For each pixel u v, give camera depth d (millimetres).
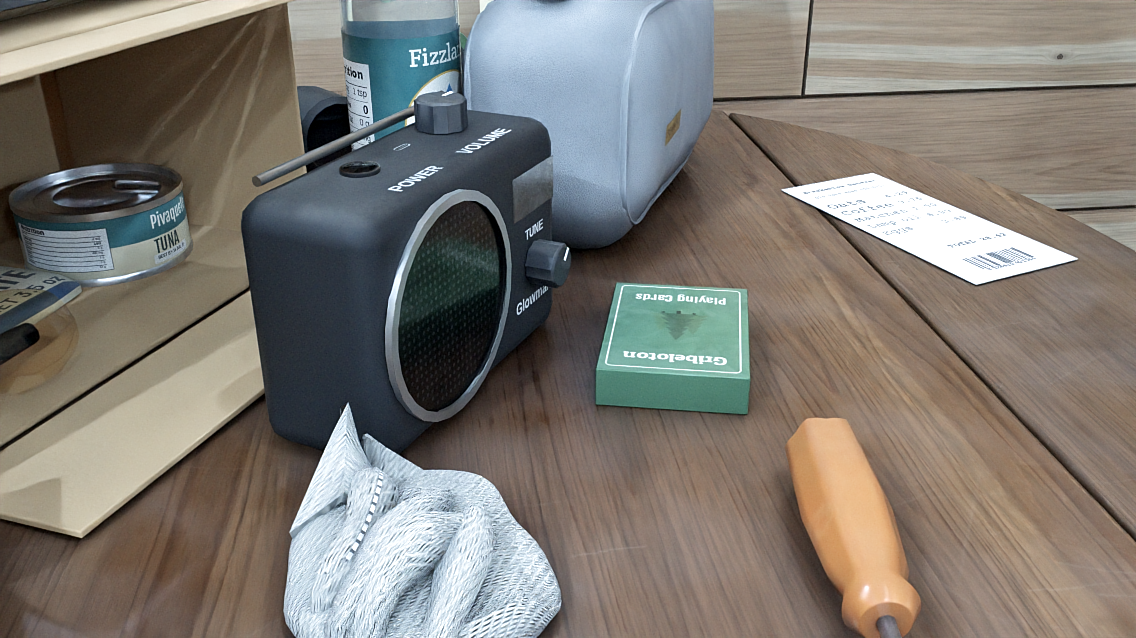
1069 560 372
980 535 385
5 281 548
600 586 360
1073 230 653
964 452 433
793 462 395
